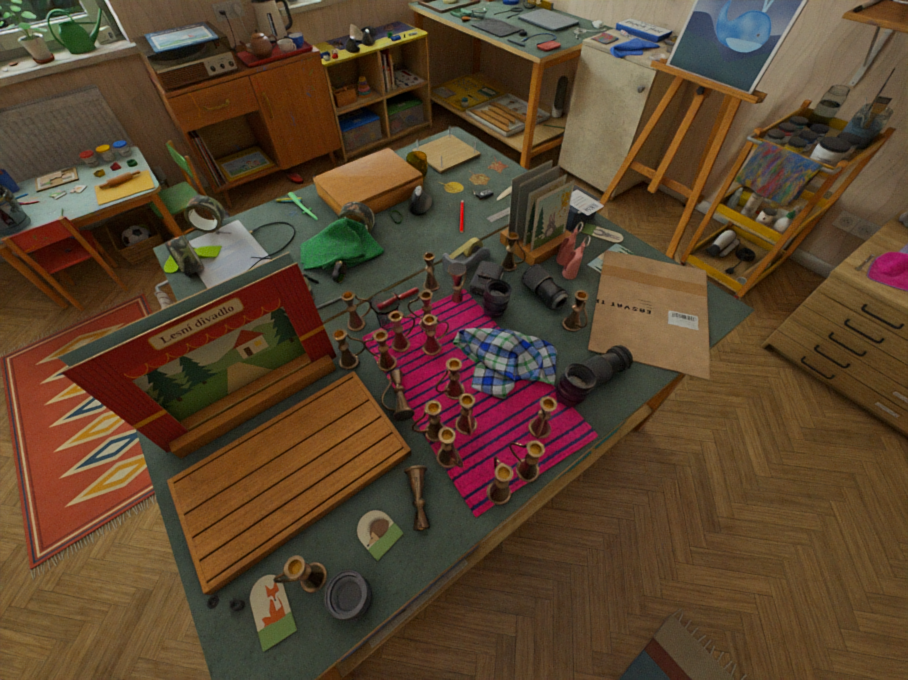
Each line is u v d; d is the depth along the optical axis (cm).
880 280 154.3
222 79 228.3
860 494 158.0
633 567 146.0
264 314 88.5
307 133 274.6
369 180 148.1
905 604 137.0
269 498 86.9
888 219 194.5
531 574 145.8
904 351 153.4
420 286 126.2
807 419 176.8
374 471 89.6
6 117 212.3
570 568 146.6
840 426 174.5
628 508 157.8
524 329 114.9
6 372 205.0
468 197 152.5
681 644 132.1
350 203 134.1
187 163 227.9
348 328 117.0
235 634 75.3
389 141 326.2
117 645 137.5
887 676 126.3
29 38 213.2
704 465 166.6
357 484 88.0
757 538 150.2
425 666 131.7
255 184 298.0
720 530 152.3
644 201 270.9
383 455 91.7
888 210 193.0
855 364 168.6
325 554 82.7
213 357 92.2
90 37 222.3
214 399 99.5
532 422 96.8
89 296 235.7
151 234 254.7
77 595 146.6
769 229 184.9
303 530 85.5
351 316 113.5
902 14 144.1
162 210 227.9
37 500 166.6
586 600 140.6
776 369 192.0
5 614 143.9
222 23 247.1
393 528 84.8
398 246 137.5
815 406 180.3
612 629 135.6
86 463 175.3
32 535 158.6
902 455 166.3
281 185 296.1
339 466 90.6
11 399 195.5
